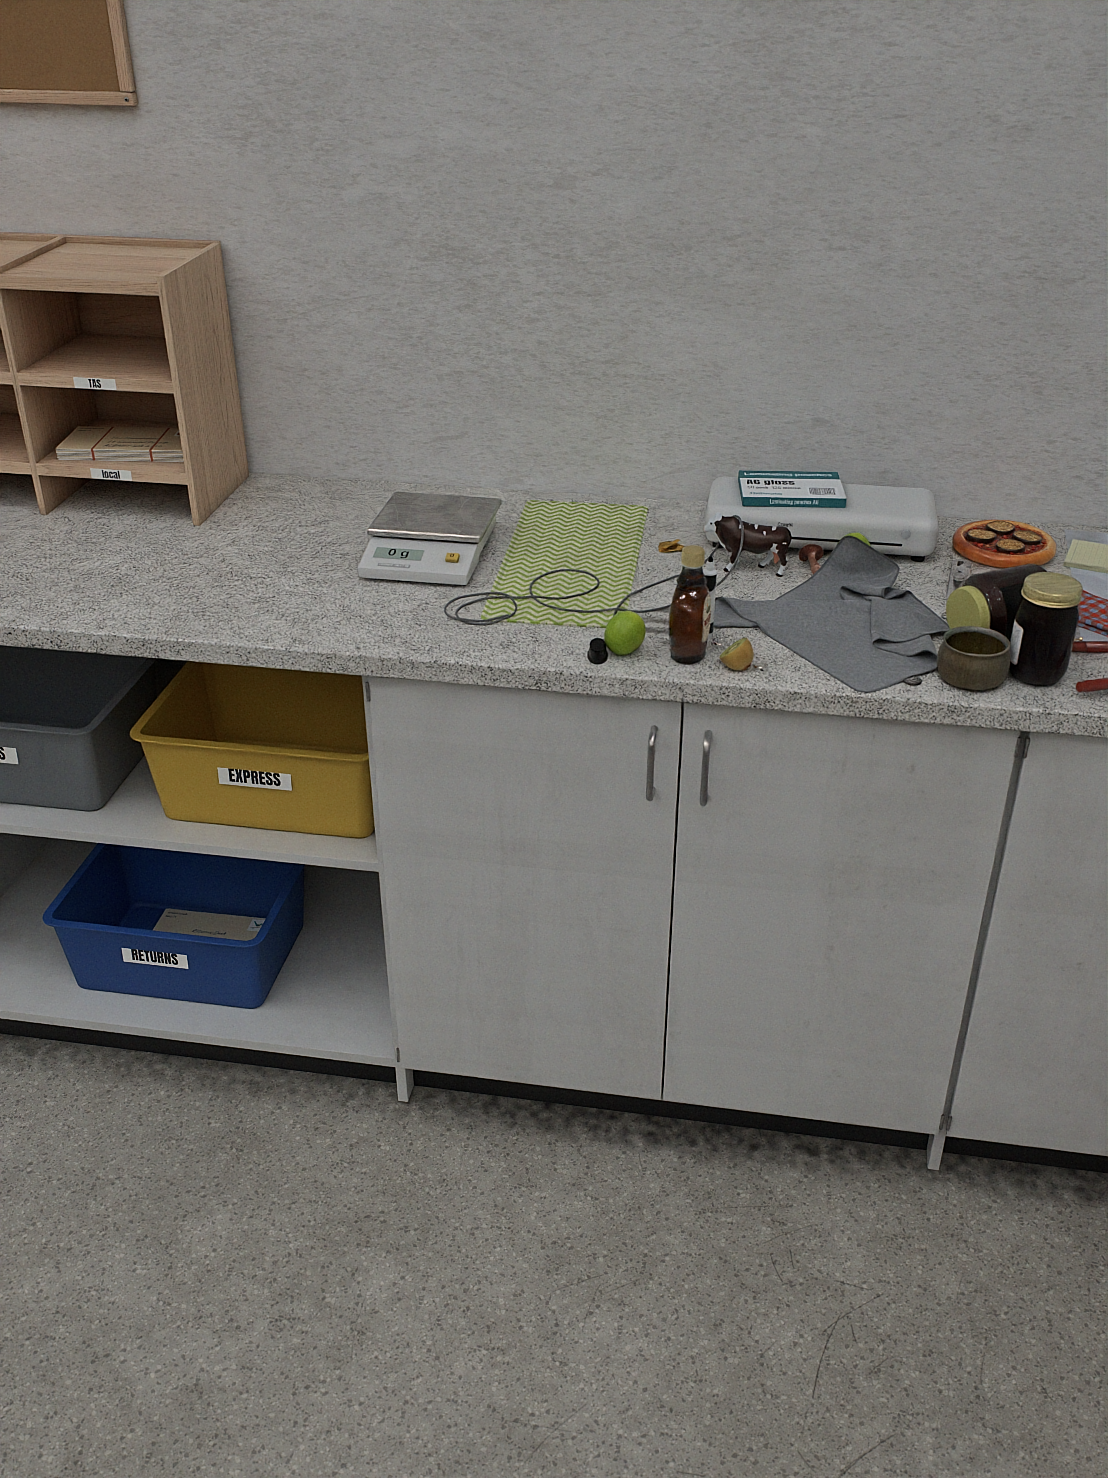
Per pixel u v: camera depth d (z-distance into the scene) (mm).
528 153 2158
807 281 2188
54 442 2350
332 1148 2346
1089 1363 2008
